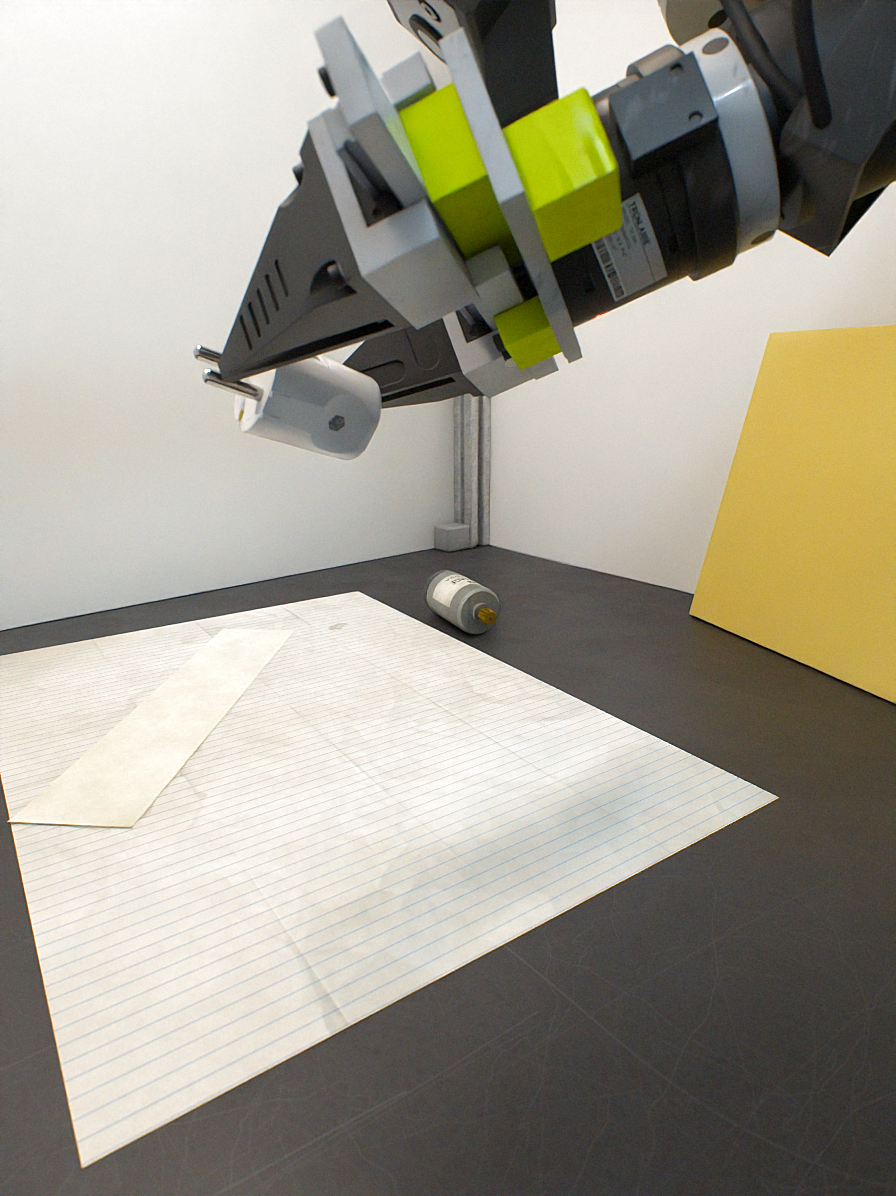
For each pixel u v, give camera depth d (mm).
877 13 174
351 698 456
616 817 333
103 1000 237
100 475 604
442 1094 206
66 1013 232
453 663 511
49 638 564
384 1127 197
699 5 225
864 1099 204
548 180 164
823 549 501
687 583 671
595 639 556
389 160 154
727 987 241
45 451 575
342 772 372
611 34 631
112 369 594
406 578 724
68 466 587
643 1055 217
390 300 192
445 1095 205
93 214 563
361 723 424
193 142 598
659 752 390
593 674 492
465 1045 221
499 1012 232
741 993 239
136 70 562
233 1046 220
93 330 579
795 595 517
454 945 259
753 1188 182
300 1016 231
